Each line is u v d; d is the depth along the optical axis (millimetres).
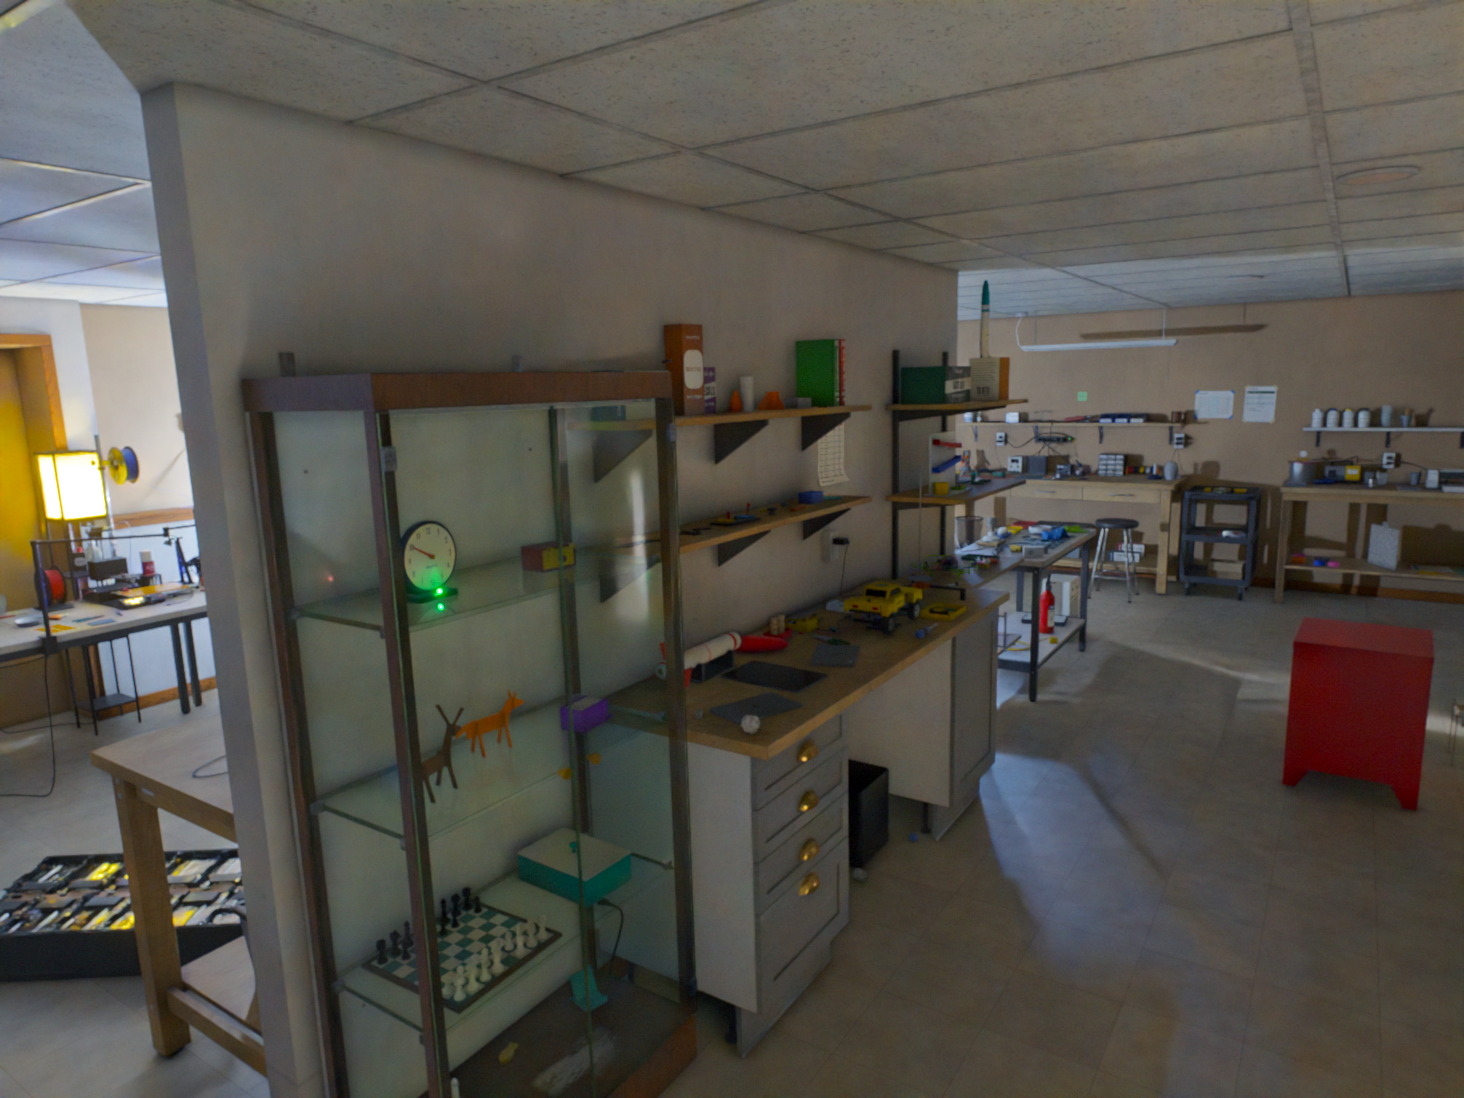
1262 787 3974
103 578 4785
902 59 1573
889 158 2273
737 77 1643
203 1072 2459
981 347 4478
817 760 2552
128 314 5282
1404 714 3699
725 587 3132
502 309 2230
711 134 2013
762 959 2377
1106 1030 2527
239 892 3068
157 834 2440
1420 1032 2488
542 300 2336
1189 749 4395
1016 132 2063
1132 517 8111
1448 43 1565
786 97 1766
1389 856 3387
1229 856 3416
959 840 3587
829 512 3186
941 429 4666
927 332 4422
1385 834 3547
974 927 3017
